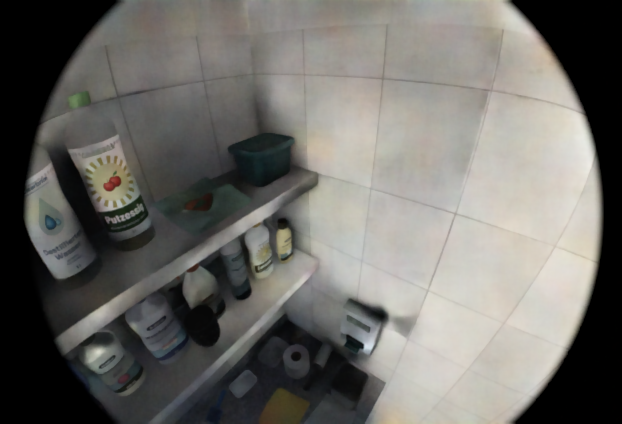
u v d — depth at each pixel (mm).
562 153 357
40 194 273
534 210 424
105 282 363
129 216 397
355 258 775
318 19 501
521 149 397
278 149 595
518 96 365
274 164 618
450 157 479
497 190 452
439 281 627
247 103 695
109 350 436
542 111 351
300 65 580
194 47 523
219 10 533
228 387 984
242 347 1060
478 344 637
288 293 767
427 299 677
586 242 380
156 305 495
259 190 607
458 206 513
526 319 521
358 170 621
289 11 528
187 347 597
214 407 895
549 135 360
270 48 605
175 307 709
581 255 394
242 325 664
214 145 654
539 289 475
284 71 614
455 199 511
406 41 428
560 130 345
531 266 469
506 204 452
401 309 756
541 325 501
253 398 950
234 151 577
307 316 1145
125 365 475
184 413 870
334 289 918
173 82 515
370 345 846
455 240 551
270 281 793
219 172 695
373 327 787
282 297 745
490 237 499
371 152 578
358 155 602
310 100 610
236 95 657
